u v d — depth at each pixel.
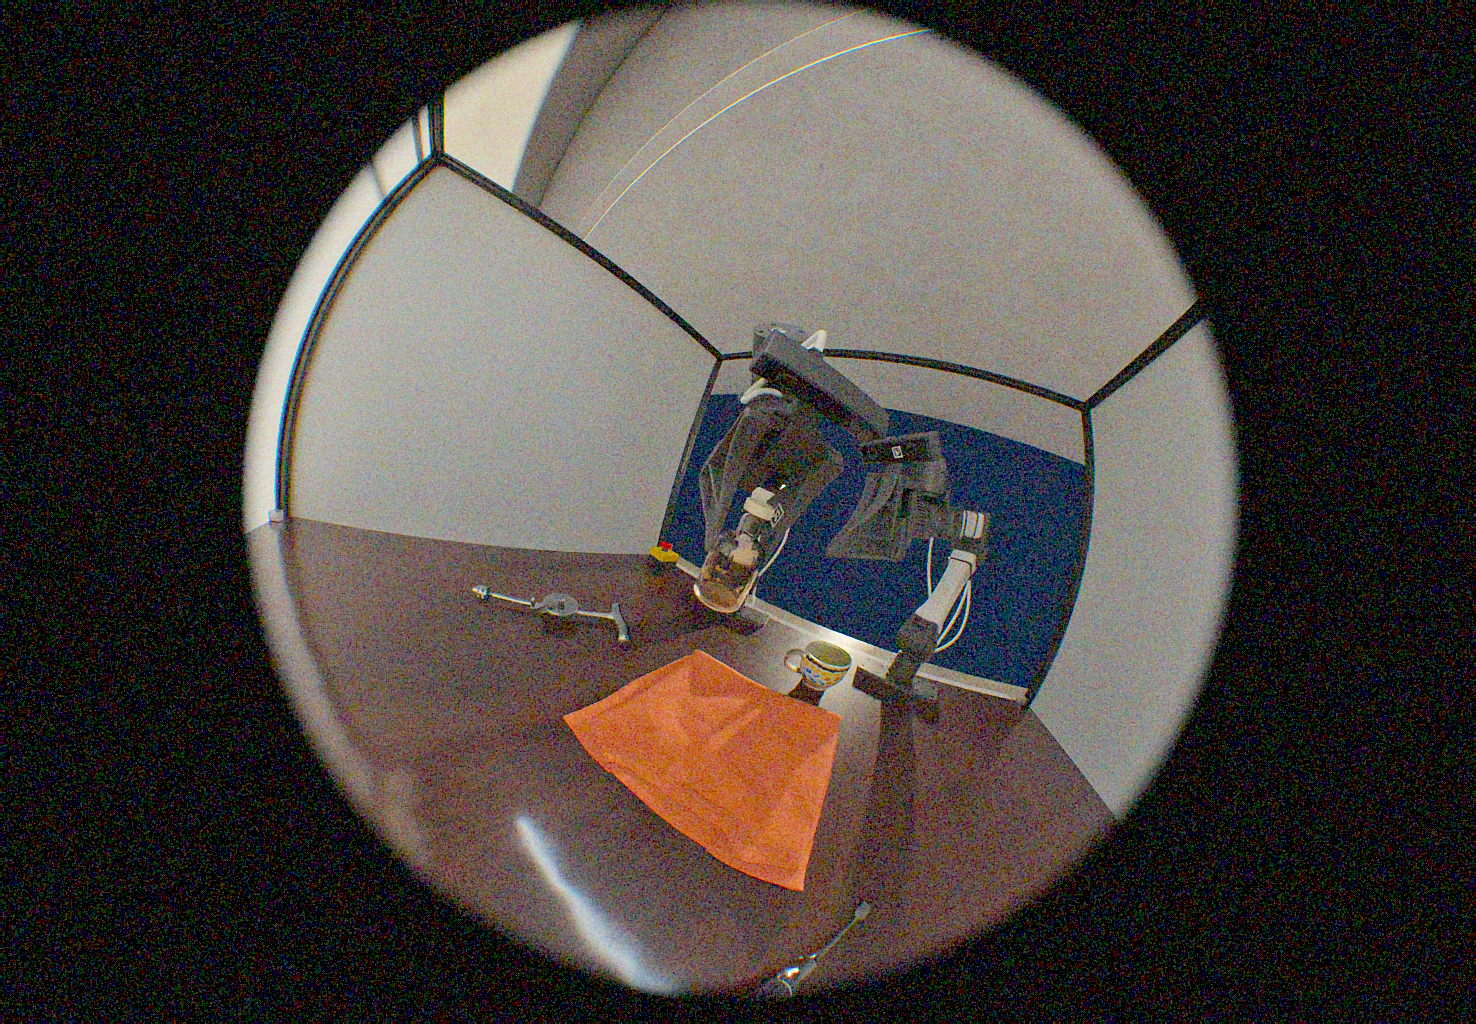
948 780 0.111
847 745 0.207
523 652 0.202
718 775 0.146
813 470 0.216
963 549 0.422
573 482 0.557
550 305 0.355
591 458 0.587
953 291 0.787
